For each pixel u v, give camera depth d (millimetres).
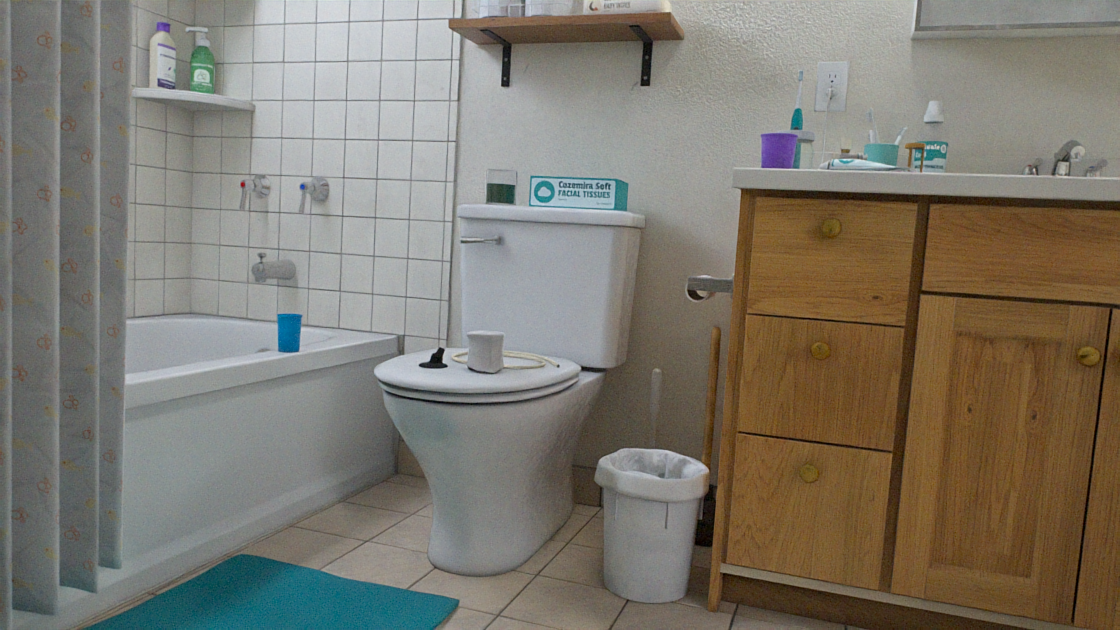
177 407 1554
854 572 1458
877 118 1877
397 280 2304
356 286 2349
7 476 1061
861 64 1880
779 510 1494
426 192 2255
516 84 2157
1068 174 1676
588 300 1927
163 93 2263
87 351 1179
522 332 1992
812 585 1504
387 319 2323
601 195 1926
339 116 2327
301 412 1928
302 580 1575
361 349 2119
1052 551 1353
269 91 2398
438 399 1467
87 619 1389
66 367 1191
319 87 2342
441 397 1466
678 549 1589
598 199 1929
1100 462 1322
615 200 1917
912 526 1421
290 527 1881
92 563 1213
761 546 1509
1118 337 1301
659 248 2063
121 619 1380
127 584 1469
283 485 1887
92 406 1187
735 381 1524
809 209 1440
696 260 2035
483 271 2008
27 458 1127
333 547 1778
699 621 1528
